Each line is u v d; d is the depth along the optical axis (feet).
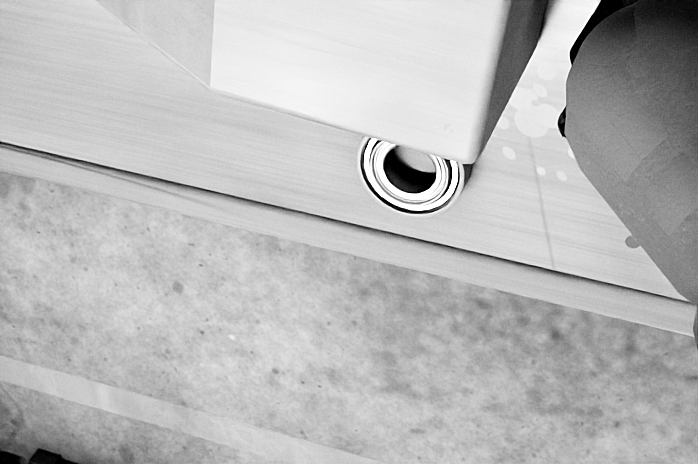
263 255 5.211
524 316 4.934
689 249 0.318
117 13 1.028
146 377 5.835
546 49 1.067
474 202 1.172
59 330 5.862
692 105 0.312
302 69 0.915
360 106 0.916
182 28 0.956
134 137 1.265
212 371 5.670
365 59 0.894
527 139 1.119
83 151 1.297
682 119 0.313
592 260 1.163
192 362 5.682
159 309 5.575
